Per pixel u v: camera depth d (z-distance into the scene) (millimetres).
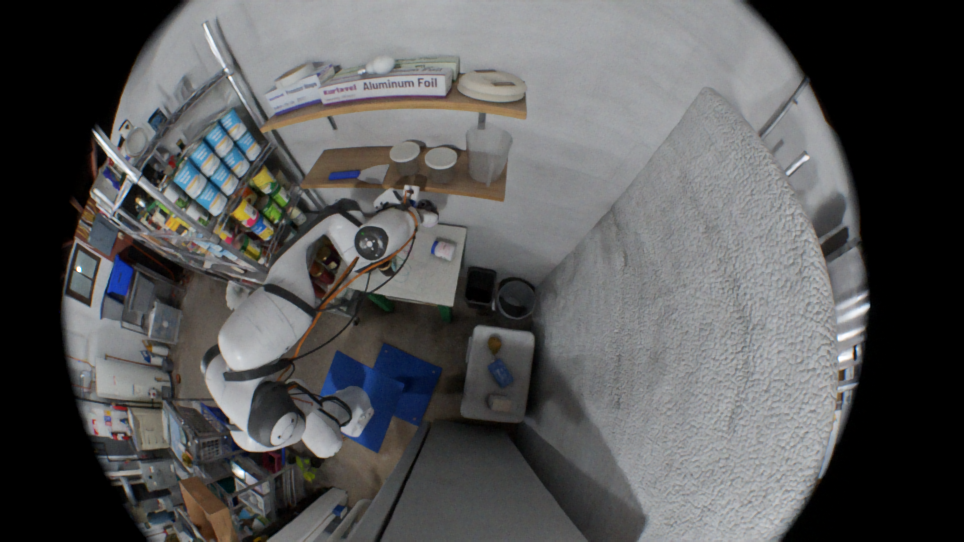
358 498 1232
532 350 1308
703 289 327
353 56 352
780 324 116
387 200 497
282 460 1147
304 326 307
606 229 811
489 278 1608
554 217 943
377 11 232
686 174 361
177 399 732
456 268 1043
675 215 424
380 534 313
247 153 469
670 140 395
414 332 1696
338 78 329
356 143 677
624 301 652
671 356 396
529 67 371
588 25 216
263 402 213
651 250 533
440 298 998
